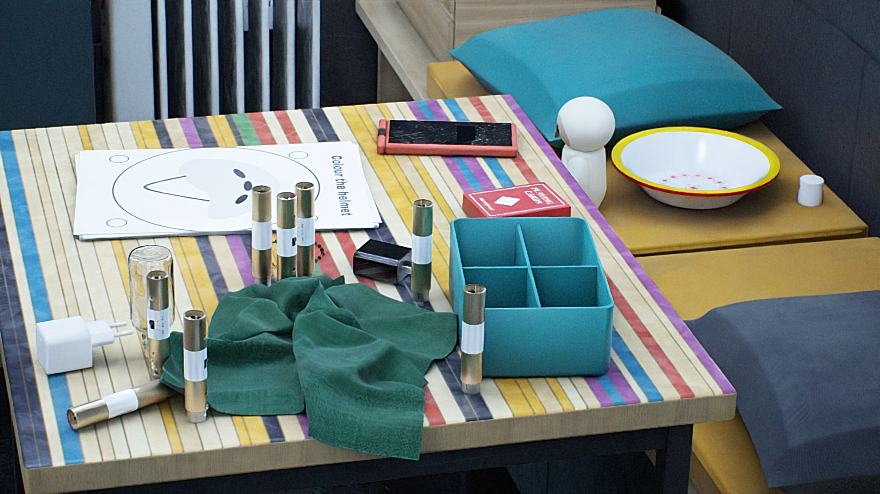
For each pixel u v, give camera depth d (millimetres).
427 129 2469
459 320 2030
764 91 3106
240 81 3505
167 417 1912
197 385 1887
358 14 3755
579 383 1984
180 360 1986
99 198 2299
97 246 2210
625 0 3462
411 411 1929
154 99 3559
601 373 1994
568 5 3442
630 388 1978
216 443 1875
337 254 2208
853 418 2235
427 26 3535
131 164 2379
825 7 3021
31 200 2304
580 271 2051
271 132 2482
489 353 1974
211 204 2293
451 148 2429
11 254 2189
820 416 2238
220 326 2044
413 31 3627
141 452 1859
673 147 3016
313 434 1888
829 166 3053
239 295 2085
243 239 2233
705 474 2343
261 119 2515
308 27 3533
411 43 3577
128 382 1965
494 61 3166
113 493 1899
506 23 3428
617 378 1994
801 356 2318
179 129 2483
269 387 1955
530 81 3073
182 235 2235
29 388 1951
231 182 2344
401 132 2459
